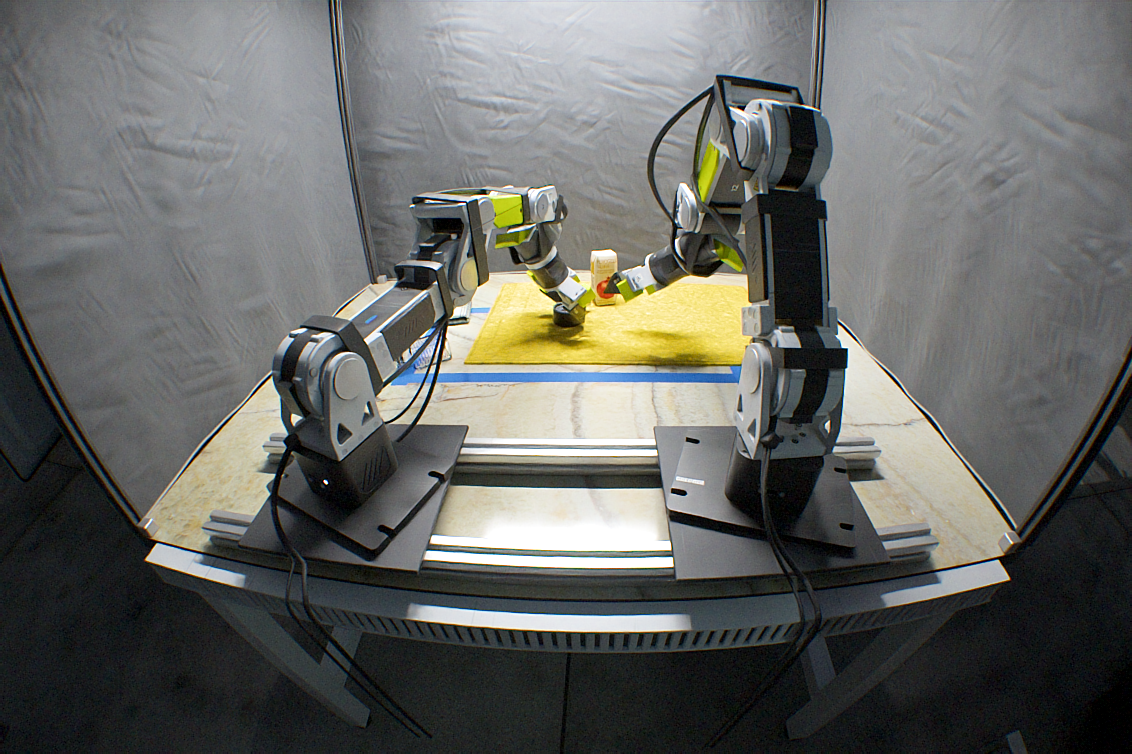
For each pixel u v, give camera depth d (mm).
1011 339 387
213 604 493
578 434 556
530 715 885
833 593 354
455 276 473
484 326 816
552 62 797
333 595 364
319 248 836
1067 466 288
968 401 470
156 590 1048
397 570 350
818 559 344
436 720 863
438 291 464
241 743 730
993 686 755
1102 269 246
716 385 642
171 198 434
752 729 823
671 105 838
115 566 1089
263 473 495
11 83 153
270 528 378
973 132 391
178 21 343
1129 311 220
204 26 394
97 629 870
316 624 324
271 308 696
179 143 424
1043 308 332
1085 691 626
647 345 739
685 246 591
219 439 553
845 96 679
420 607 360
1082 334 283
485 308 899
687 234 599
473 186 956
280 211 692
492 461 487
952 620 952
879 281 675
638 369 683
